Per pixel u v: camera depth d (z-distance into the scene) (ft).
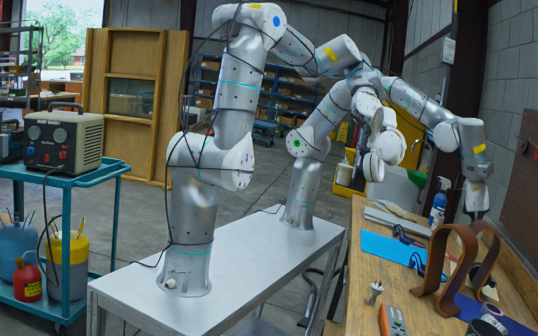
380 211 5.789
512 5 4.033
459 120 3.425
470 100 6.827
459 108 7.059
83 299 8.092
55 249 7.355
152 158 15.756
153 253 11.010
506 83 4.991
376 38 32.525
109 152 16.622
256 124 26.295
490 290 4.064
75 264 7.515
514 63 4.499
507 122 5.090
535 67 3.687
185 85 43.250
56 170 6.369
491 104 5.865
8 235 7.848
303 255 5.098
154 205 14.205
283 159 24.080
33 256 8.214
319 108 4.840
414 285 3.882
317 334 8.461
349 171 18.067
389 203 6.363
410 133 12.611
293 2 34.540
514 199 4.664
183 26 37.969
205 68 39.655
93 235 11.701
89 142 6.535
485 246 5.614
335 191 18.427
